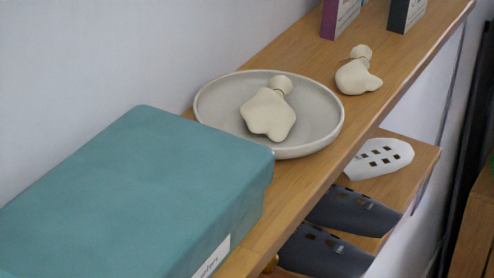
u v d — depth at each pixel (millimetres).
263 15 772
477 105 2136
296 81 703
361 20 855
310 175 620
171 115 571
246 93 699
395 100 737
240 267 530
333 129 652
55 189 494
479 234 2116
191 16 648
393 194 968
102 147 534
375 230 894
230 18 711
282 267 848
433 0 910
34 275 432
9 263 438
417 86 1480
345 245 855
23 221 468
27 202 482
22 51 480
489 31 1998
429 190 1981
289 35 816
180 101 678
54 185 497
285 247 856
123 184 502
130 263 444
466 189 2380
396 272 1937
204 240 476
